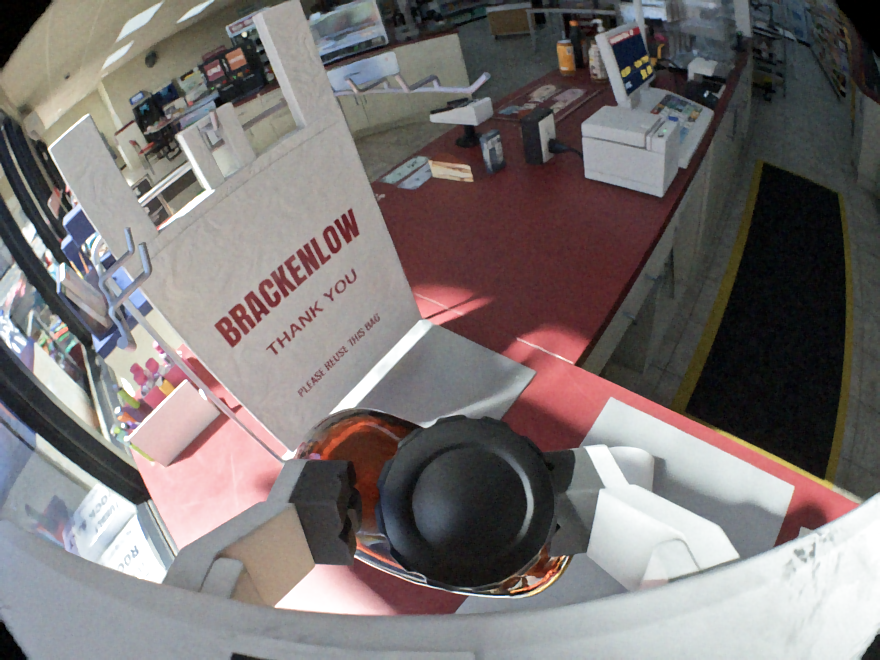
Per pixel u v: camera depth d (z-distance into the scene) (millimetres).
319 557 80
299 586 491
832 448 1129
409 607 451
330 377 586
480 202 956
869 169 1831
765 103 3094
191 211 353
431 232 920
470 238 874
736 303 1682
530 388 614
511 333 688
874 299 1435
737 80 1336
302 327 517
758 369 1450
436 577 64
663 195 822
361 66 3354
